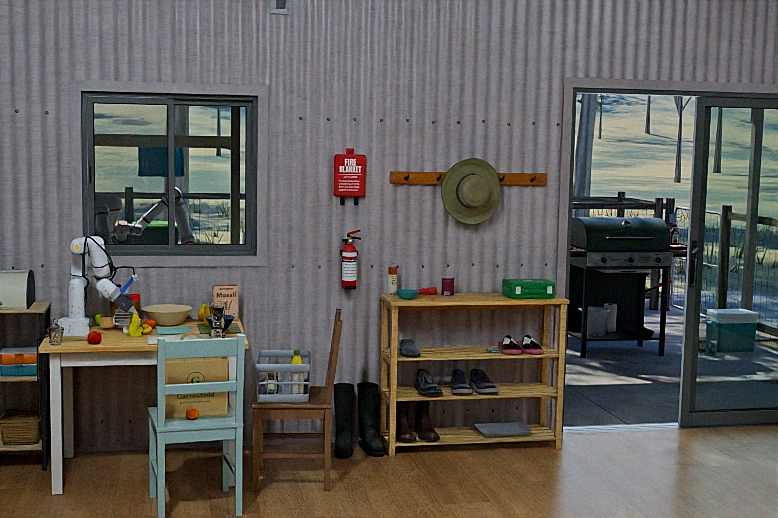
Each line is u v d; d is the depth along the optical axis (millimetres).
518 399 6451
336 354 5284
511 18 6146
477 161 6147
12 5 5599
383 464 5828
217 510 5062
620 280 9279
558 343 6116
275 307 6073
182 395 4997
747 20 6456
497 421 6427
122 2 5713
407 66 6057
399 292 5952
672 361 8747
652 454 6118
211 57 5848
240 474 4970
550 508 5182
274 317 6076
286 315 6086
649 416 6969
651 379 8064
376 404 6091
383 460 5901
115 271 5391
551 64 6238
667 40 6359
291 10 5894
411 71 6073
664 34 6361
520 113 6226
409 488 5437
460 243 6262
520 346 6232
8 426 5568
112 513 4994
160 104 5851
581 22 6247
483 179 6078
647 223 8874
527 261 6343
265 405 5287
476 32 6121
